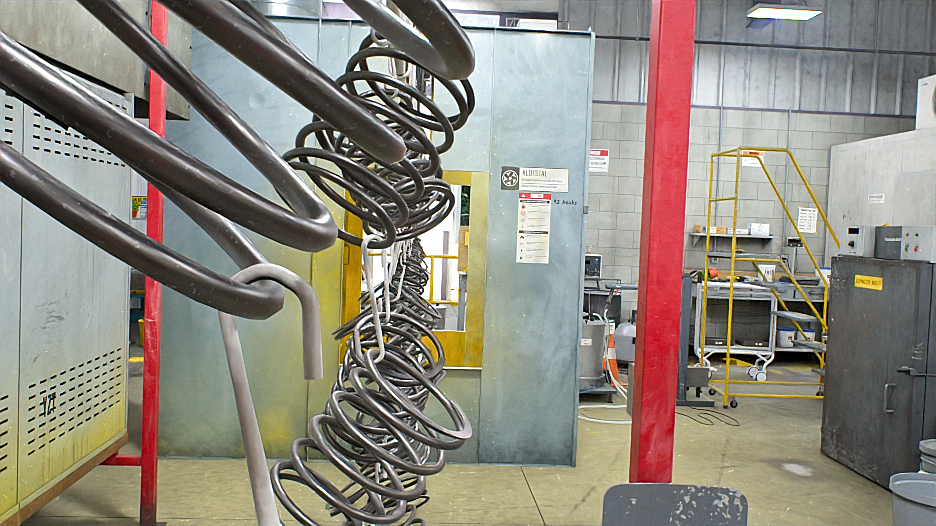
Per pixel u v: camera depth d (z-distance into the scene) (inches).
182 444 189.43
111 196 125.15
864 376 195.09
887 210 328.34
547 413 194.01
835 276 209.94
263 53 4.24
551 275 192.61
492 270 191.76
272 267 5.62
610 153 370.54
